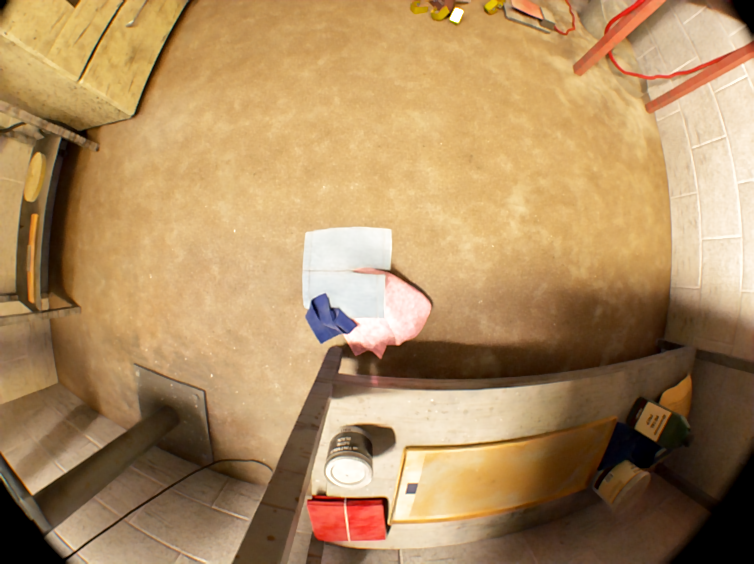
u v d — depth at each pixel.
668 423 0.304
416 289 0.684
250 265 0.685
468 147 0.703
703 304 0.494
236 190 0.695
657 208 0.700
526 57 0.724
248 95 0.710
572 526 0.398
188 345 0.672
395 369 0.673
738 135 0.292
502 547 0.407
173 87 0.715
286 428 0.662
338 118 0.706
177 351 0.671
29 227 0.484
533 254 0.689
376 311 0.617
